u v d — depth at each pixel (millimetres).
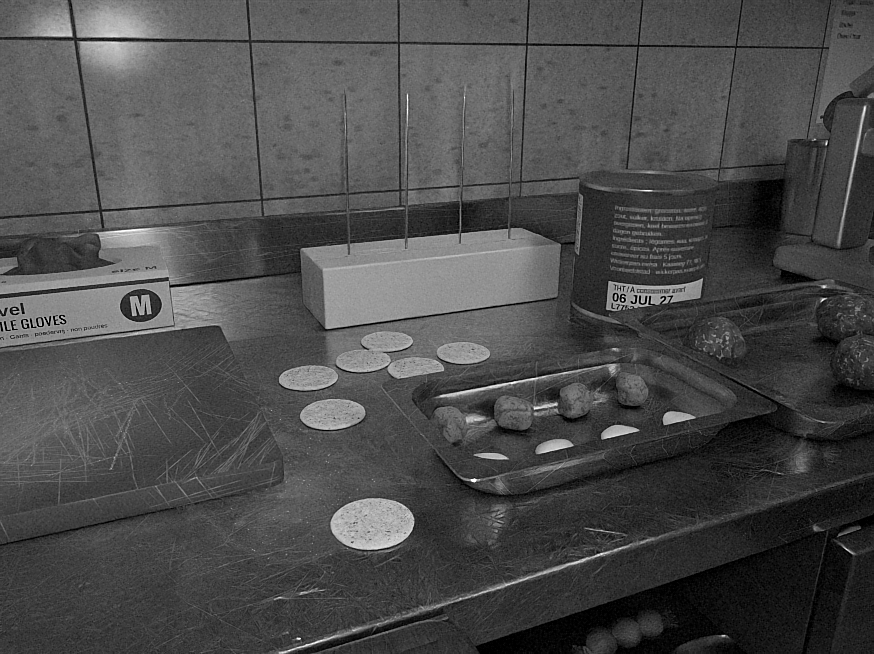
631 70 1174
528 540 468
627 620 1321
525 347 776
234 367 672
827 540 554
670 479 536
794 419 581
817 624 571
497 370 623
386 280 830
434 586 427
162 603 413
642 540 469
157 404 601
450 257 854
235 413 587
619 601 1432
